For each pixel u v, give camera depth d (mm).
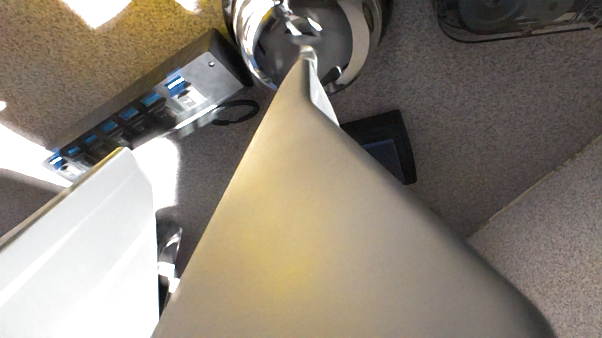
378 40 196
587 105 252
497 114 261
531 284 303
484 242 360
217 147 295
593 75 234
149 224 100
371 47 183
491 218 355
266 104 261
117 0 208
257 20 172
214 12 211
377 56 229
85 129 258
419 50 225
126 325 86
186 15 213
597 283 255
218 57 210
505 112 259
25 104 268
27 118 278
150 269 96
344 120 270
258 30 173
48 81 251
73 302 78
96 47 231
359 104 258
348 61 180
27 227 76
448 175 312
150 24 218
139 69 242
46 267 76
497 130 272
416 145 286
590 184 273
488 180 315
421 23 212
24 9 213
